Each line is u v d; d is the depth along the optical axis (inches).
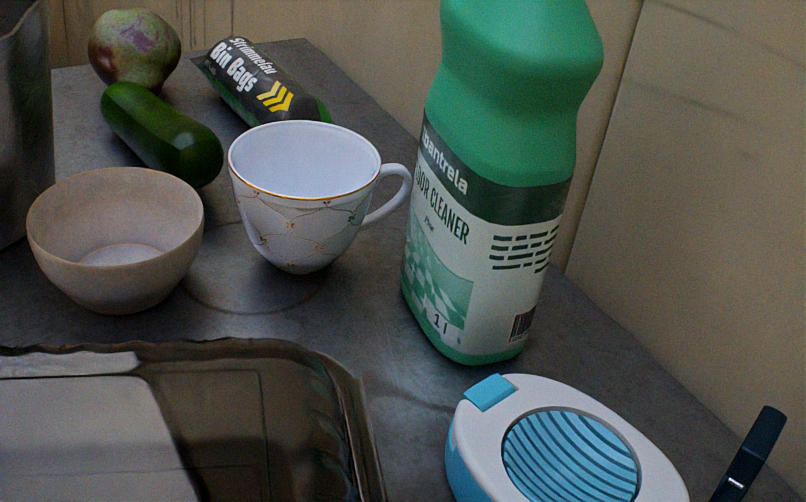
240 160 18.92
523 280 16.28
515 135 14.34
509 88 13.84
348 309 18.80
